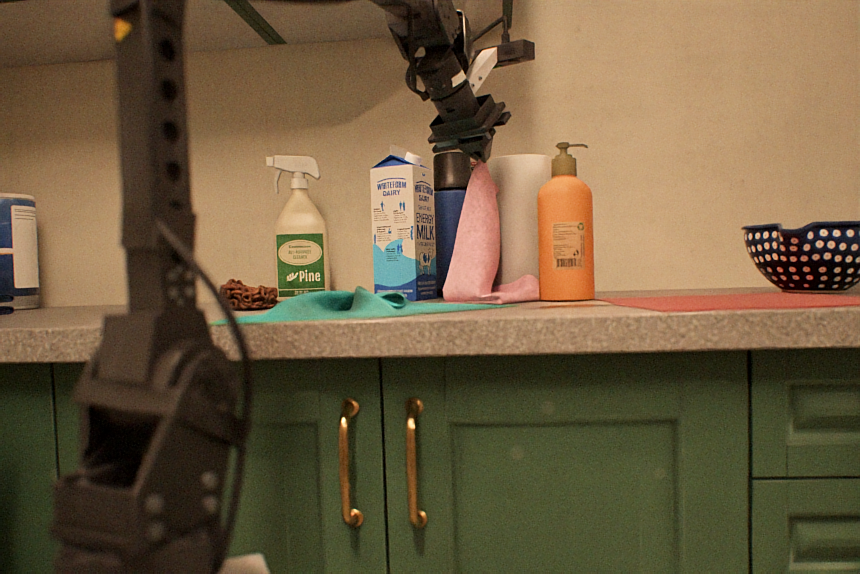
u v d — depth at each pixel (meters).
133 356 0.429
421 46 0.906
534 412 0.739
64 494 0.406
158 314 0.431
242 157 1.361
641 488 0.732
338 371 0.759
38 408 0.798
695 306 0.751
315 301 0.832
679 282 1.283
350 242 1.344
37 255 1.322
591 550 0.739
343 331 0.717
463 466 0.756
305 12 1.171
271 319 0.752
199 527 0.428
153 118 0.415
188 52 1.361
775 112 1.254
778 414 0.713
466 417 0.747
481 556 0.754
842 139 1.244
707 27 1.262
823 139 1.247
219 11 1.150
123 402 0.422
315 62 1.339
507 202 1.048
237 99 1.358
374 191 1.147
